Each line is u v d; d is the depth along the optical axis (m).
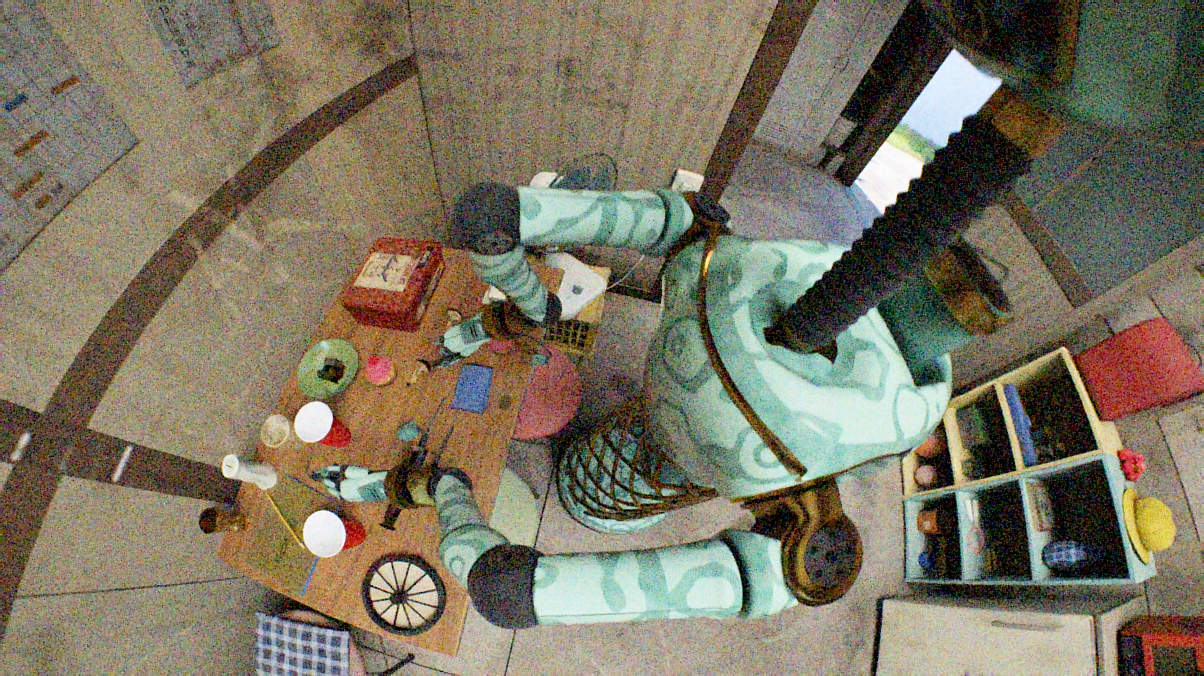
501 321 0.508
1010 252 1.050
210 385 0.461
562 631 0.933
